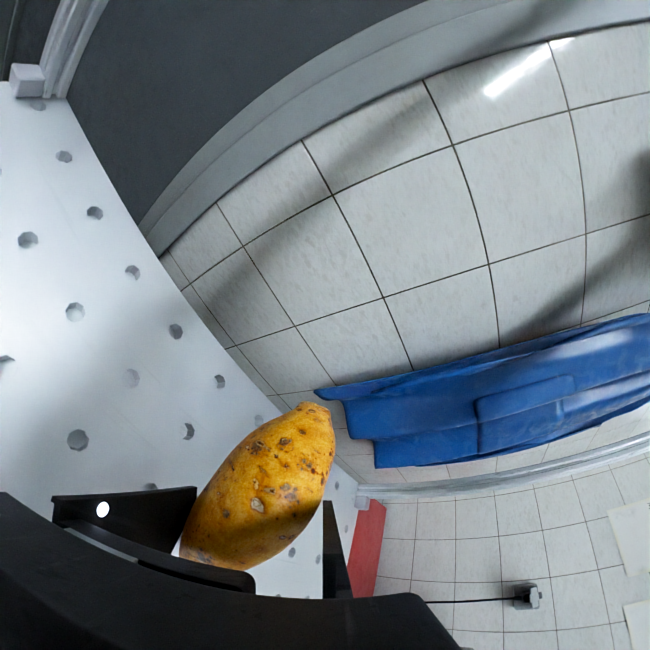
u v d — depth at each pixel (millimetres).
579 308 247
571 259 218
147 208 434
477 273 274
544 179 182
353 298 343
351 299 345
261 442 99
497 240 242
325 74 179
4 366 62
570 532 381
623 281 199
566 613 220
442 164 213
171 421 137
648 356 191
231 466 90
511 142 174
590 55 85
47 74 58
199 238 342
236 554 65
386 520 762
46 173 82
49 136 79
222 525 68
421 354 371
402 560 599
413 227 265
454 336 336
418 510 738
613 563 236
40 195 80
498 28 103
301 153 243
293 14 186
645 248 163
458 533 590
